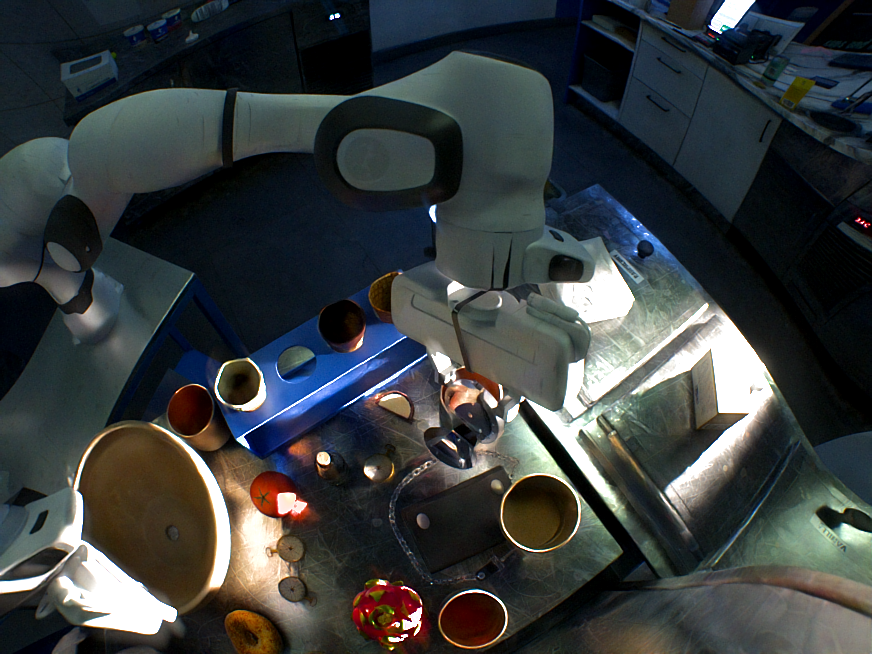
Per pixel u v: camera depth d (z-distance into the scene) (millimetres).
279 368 700
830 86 1333
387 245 1952
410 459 632
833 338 1472
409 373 697
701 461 587
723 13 1488
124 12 1463
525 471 622
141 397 1595
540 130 303
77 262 401
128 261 892
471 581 547
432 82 296
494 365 410
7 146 1564
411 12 2524
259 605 517
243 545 562
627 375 663
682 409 630
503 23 2959
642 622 334
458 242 349
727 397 557
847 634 171
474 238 340
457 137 300
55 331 800
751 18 1507
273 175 2191
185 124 335
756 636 192
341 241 1965
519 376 394
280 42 1679
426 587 543
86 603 240
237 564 547
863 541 494
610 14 2012
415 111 294
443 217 353
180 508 573
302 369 695
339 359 592
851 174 1151
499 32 3014
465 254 350
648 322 706
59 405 709
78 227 374
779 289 1810
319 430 652
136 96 322
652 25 1588
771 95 1275
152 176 342
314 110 408
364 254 1929
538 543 490
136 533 531
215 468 618
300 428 649
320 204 2078
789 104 1220
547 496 519
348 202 339
